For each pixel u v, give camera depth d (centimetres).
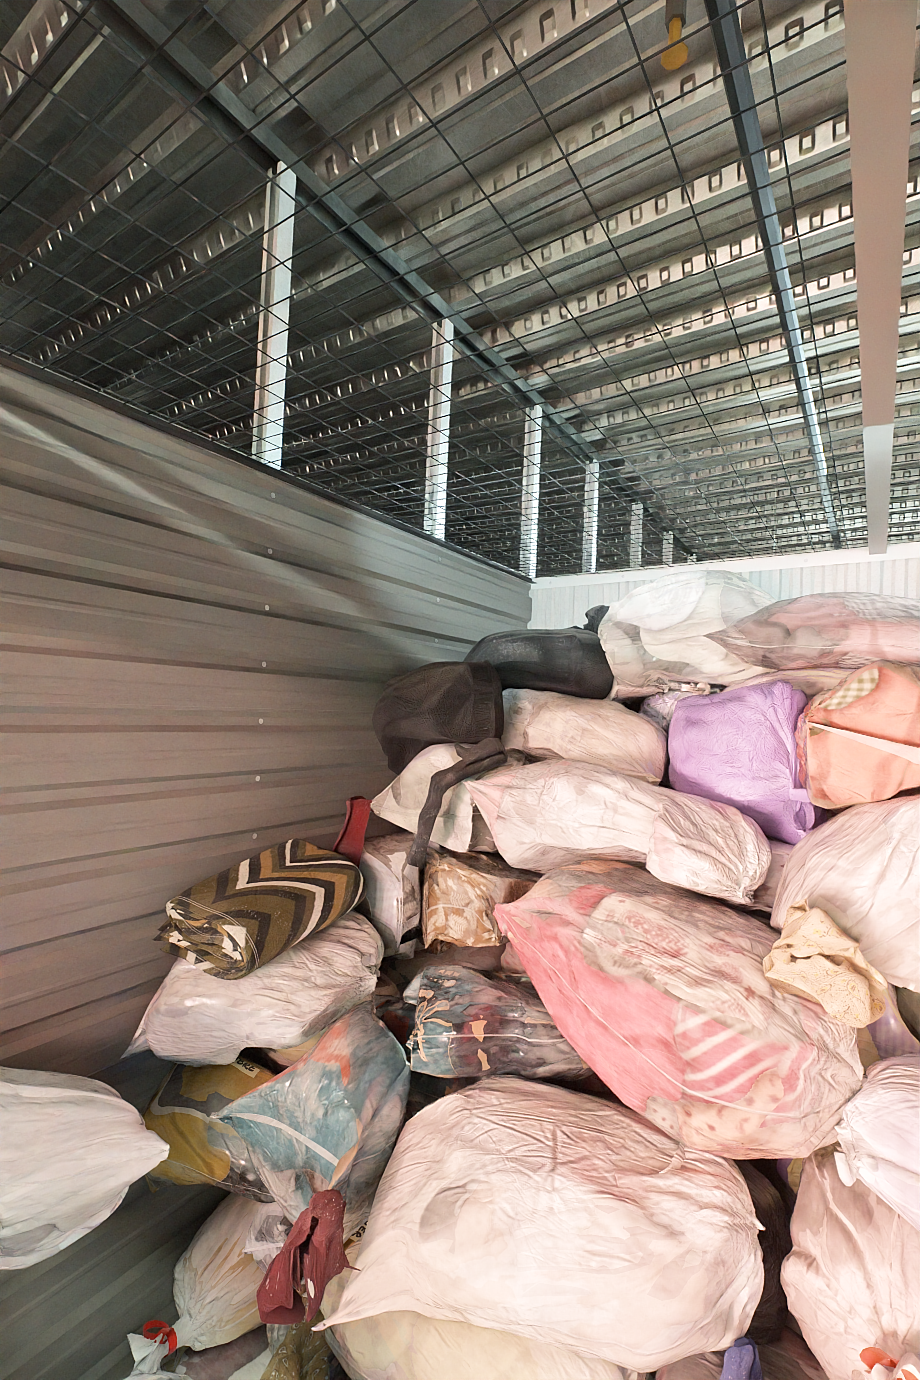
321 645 177.4
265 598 161.8
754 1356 82.5
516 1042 116.7
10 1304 115.9
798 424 322.7
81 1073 125.6
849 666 153.6
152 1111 132.0
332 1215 93.0
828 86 151.4
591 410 303.7
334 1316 95.8
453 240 197.3
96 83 159.1
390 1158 109.9
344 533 184.4
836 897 97.1
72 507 122.3
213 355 269.8
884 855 94.8
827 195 183.1
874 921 93.7
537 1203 88.4
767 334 248.5
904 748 105.0
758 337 250.4
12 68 152.2
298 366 275.5
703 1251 82.3
